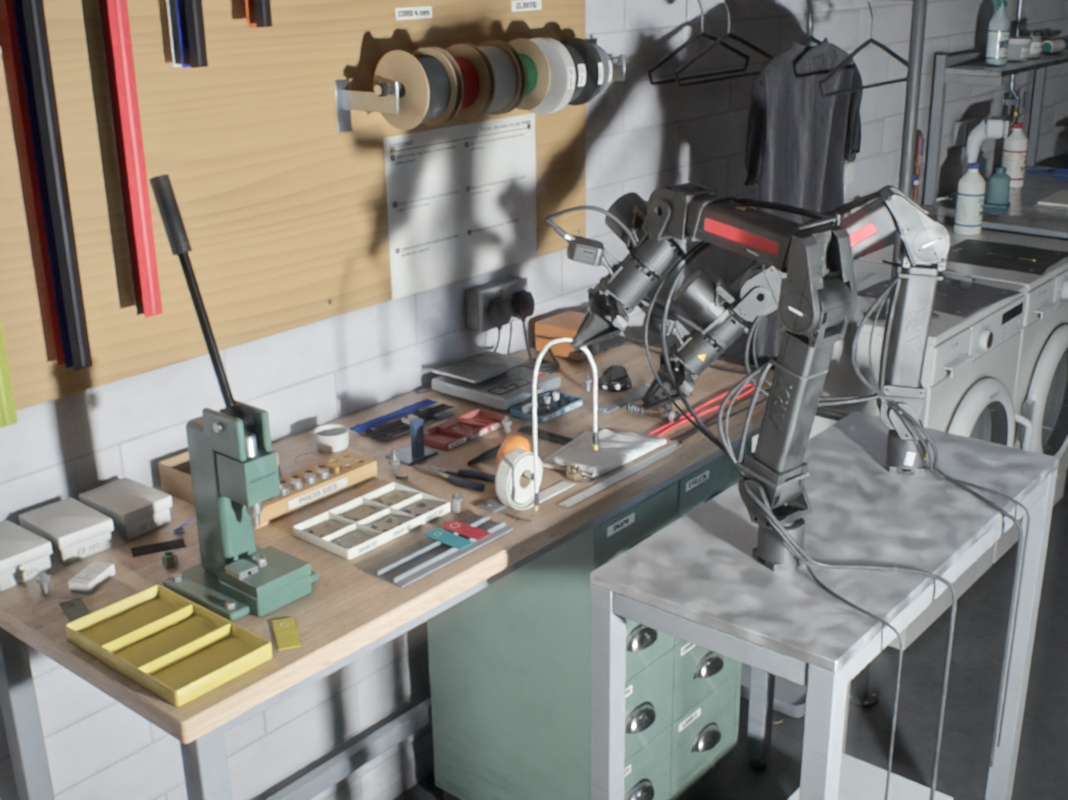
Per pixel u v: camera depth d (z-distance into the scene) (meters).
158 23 1.850
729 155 3.189
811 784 1.513
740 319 1.933
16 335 1.781
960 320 3.037
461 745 2.540
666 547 1.722
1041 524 2.009
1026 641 2.080
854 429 2.126
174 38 1.846
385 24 2.189
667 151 2.970
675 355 1.929
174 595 1.654
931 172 4.077
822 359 1.550
